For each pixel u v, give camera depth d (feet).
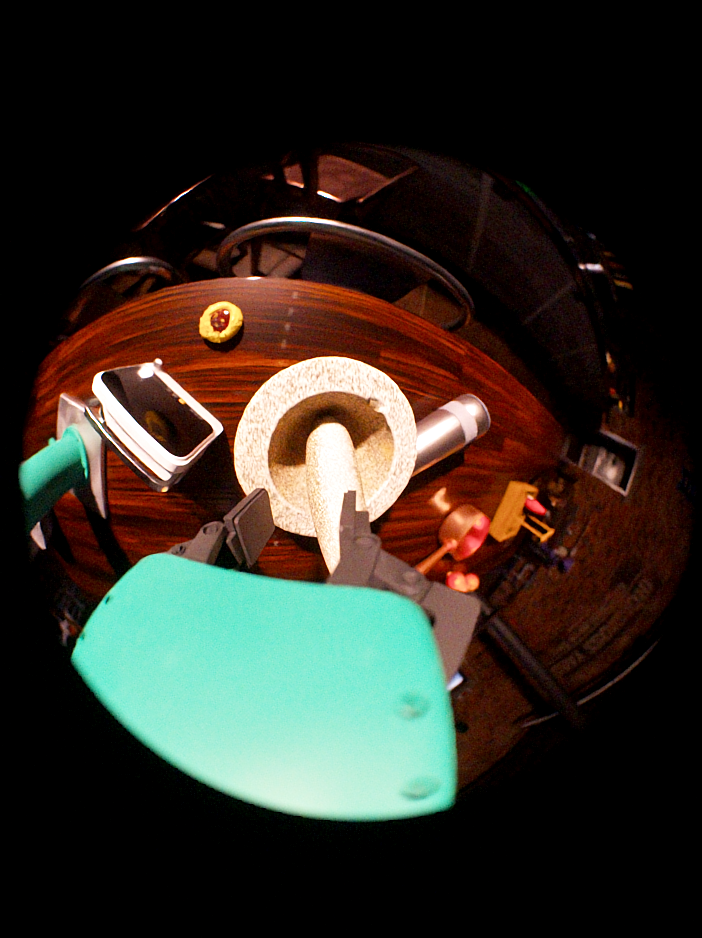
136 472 0.340
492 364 1.112
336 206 0.539
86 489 0.394
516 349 4.629
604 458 10.111
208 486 0.839
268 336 0.661
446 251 2.140
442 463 1.322
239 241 0.302
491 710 6.816
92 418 0.187
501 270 1.988
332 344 0.775
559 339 3.201
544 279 1.396
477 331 3.932
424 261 0.499
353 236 0.388
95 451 0.395
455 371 1.044
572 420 9.327
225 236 1.097
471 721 6.364
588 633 5.060
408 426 0.680
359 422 0.756
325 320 0.710
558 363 4.663
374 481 0.781
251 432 0.508
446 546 1.465
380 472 0.769
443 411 0.964
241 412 0.768
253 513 0.315
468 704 8.289
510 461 1.689
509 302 3.081
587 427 8.565
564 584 9.356
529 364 5.143
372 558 0.212
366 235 0.383
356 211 1.301
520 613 12.768
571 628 6.989
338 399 0.617
